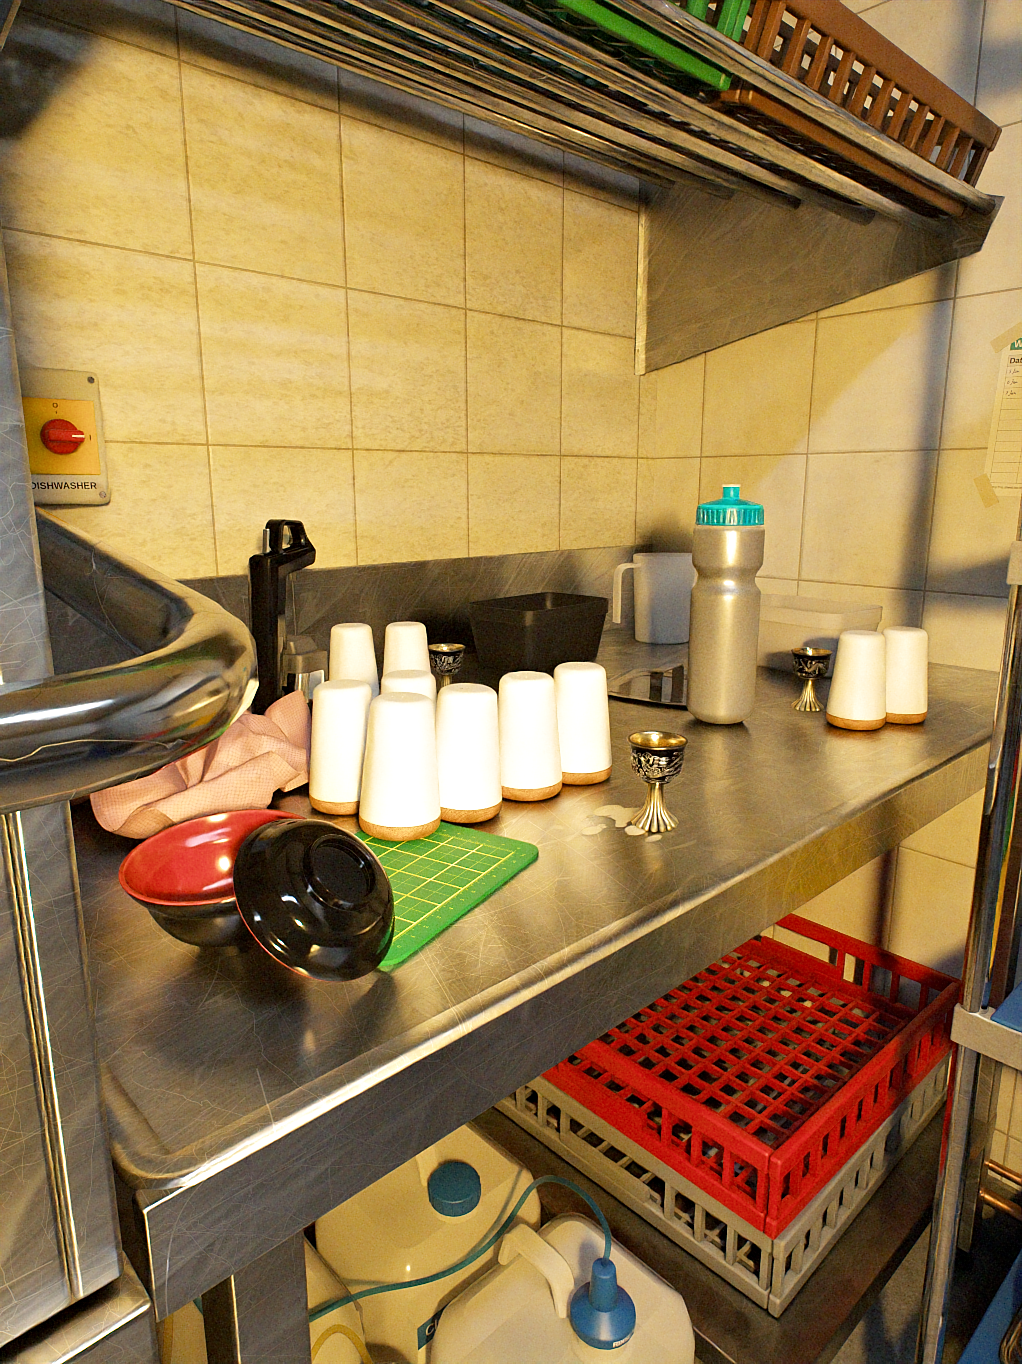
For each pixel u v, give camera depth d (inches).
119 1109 13.87
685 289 55.41
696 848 23.93
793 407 53.47
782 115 30.69
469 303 48.44
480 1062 16.41
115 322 36.13
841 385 51.06
